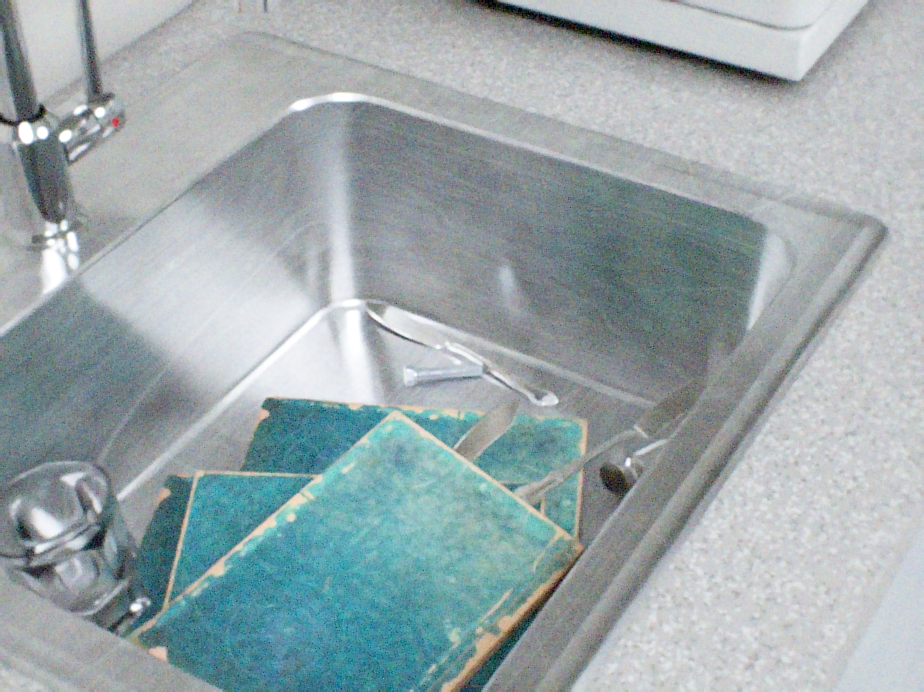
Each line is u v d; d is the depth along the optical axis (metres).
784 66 1.101
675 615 0.761
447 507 0.995
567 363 1.153
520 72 1.152
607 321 1.113
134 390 1.052
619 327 1.110
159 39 1.199
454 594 0.955
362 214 1.180
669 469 0.833
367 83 1.139
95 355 1.009
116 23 1.177
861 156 1.060
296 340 1.191
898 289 0.950
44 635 0.755
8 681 0.738
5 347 0.938
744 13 1.095
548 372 1.159
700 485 0.822
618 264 1.082
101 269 0.992
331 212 1.177
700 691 0.726
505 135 1.083
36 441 0.983
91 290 0.989
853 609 0.762
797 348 0.904
